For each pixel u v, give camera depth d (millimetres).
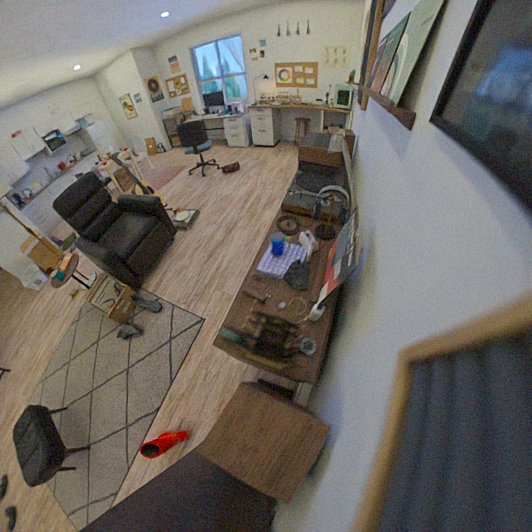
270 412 360
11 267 1767
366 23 970
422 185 280
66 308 1754
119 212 1874
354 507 139
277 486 255
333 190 735
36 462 531
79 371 1294
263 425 344
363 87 730
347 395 388
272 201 2315
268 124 2990
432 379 120
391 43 368
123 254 1479
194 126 2237
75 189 1346
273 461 291
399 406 147
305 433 321
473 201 141
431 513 52
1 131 1622
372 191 704
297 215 1069
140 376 1272
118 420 1052
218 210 2337
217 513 281
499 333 67
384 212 514
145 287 1789
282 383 1176
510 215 90
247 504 348
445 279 185
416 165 306
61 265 1347
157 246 1788
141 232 1614
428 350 138
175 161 3678
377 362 316
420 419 115
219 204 2412
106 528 138
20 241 1843
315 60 2044
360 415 281
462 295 146
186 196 2661
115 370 1304
